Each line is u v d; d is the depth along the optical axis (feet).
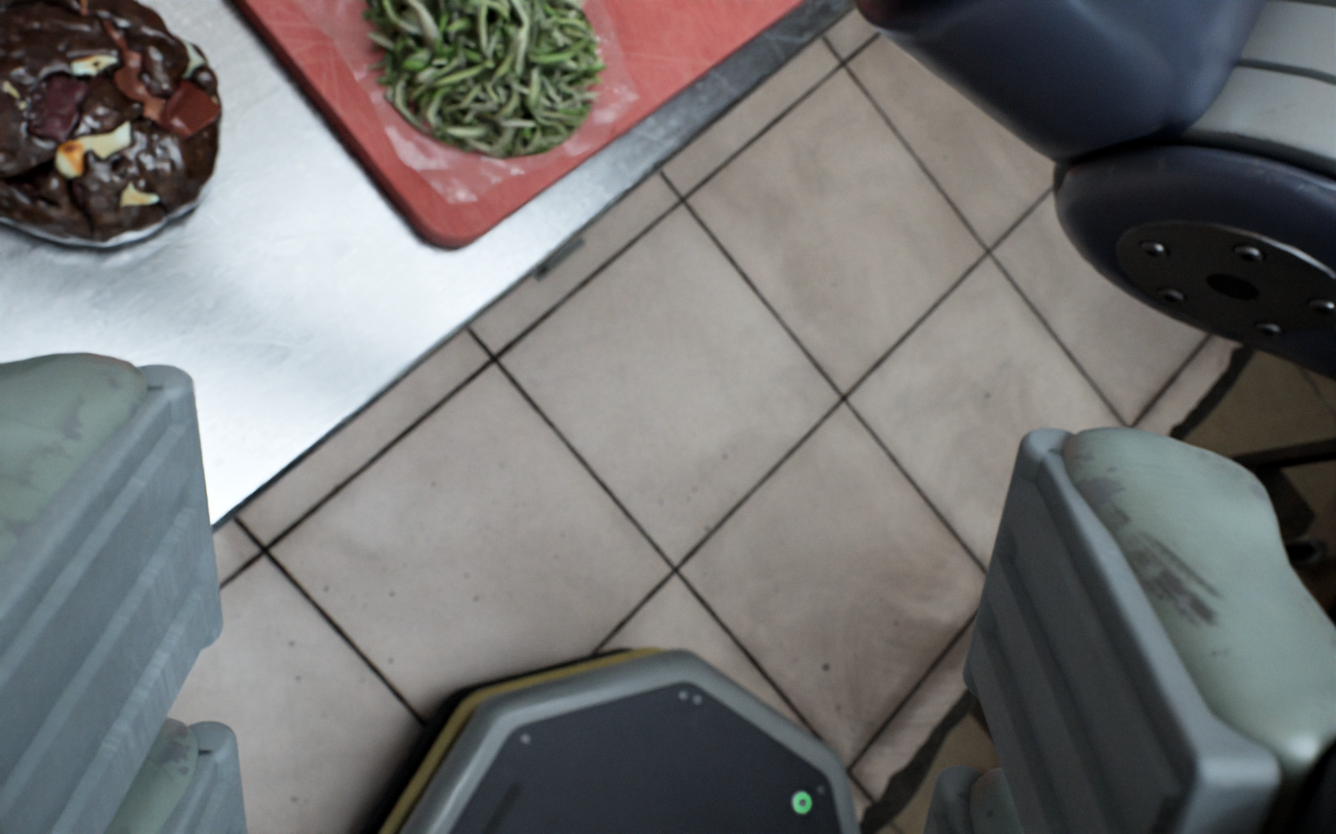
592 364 5.047
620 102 1.884
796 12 2.091
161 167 1.547
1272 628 0.201
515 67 1.693
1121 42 0.838
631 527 4.996
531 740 3.835
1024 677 0.241
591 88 1.869
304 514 4.512
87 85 1.504
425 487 4.698
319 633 4.465
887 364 5.608
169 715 4.236
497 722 3.813
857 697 5.270
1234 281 0.979
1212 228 0.920
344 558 4.541
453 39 1.686
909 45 0.908
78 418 0.221
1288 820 0.184
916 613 5.452
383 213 1.757
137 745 0.232
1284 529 5.656
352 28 1.739
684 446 5.147
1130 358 6.169
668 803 3.974
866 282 5.637
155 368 0.245
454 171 1.763
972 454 5.708
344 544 4.549
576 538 4.898
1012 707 0.250
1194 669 0.194
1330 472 6.567
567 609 4.837
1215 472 0.239
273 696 4.372
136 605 0.226
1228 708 0.186
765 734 4.144
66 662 0.200
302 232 1.708
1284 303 0.975
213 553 0.263
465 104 1.710
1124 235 0.992
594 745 3.910
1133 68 0.850
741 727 4.114
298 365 1.676
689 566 5.068
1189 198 0.908
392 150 1.732
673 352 5.199
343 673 4.475
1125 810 0.200
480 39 1.658
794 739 4.187
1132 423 6.106
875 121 5.802
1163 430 6.175
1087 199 0.986
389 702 4.521
